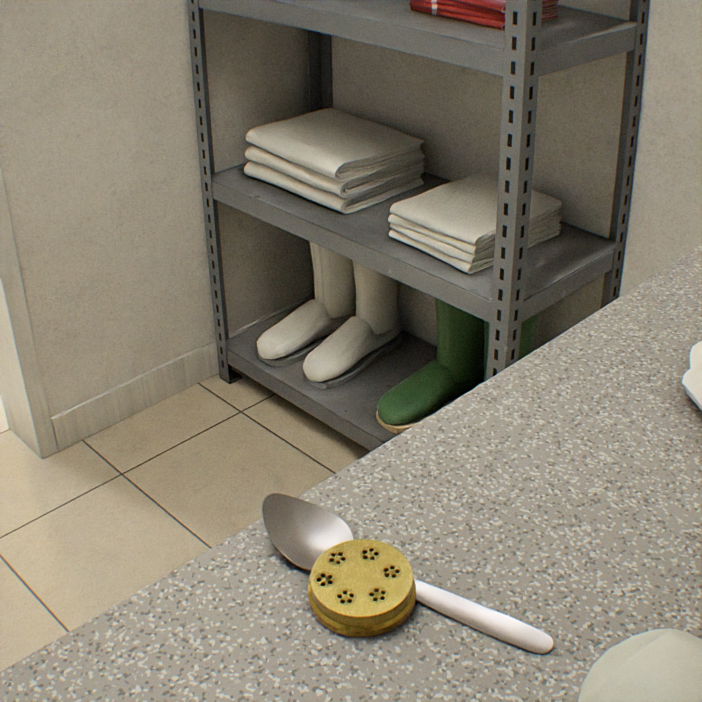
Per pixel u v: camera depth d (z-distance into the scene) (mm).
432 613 521
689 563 545
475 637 505
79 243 1977
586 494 601
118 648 500
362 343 2183
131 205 2033
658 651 393
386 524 583
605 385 704
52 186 1877
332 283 2246
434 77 1975
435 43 1469
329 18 1616
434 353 2269
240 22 2038
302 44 2184
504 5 1468
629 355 738
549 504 595
